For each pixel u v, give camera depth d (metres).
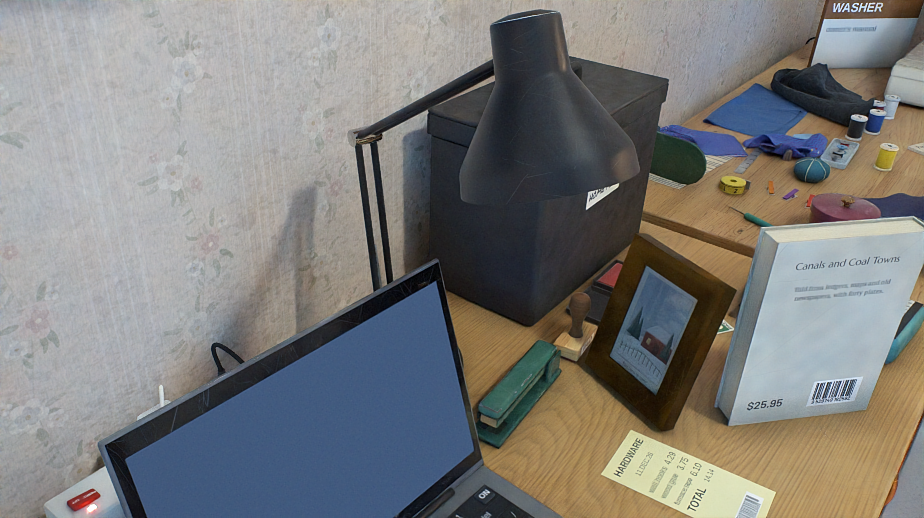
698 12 1.641
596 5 1.292
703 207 1.358
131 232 0.740
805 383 0.860
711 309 0.798
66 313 0.716
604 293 1.080
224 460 0.574
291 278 0.935
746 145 1.591
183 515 0.554
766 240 0.778
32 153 0.643
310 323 0.991
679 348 0.834
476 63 1.082
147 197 0.741
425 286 0.709
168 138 0.737
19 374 0.701
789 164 1.528
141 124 0.710
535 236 0.946
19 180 0.642
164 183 0.750
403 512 0.710
